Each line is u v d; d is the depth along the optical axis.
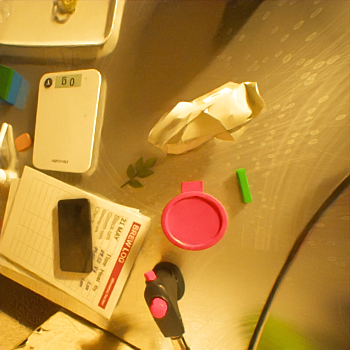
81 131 0.441
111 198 0.443
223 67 0.366
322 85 0.334
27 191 0.488
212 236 0.327
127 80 0.422
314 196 0.334
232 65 0.362
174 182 0.399
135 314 0.435
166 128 0.352
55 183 0.461
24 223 0.494
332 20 0.337
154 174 0.411
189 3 0.384
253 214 0.358
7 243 0.514
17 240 0.503
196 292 0.393
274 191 0.347
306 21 0.342
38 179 0.476
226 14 0.368
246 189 0.349
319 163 0.333
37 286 0.519
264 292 0.358
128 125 0.425
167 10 0.395
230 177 0.367
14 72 0.486
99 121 0.446
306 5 0.344
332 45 0.335
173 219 0.345
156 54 0.401
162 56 0.398
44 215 0.474
